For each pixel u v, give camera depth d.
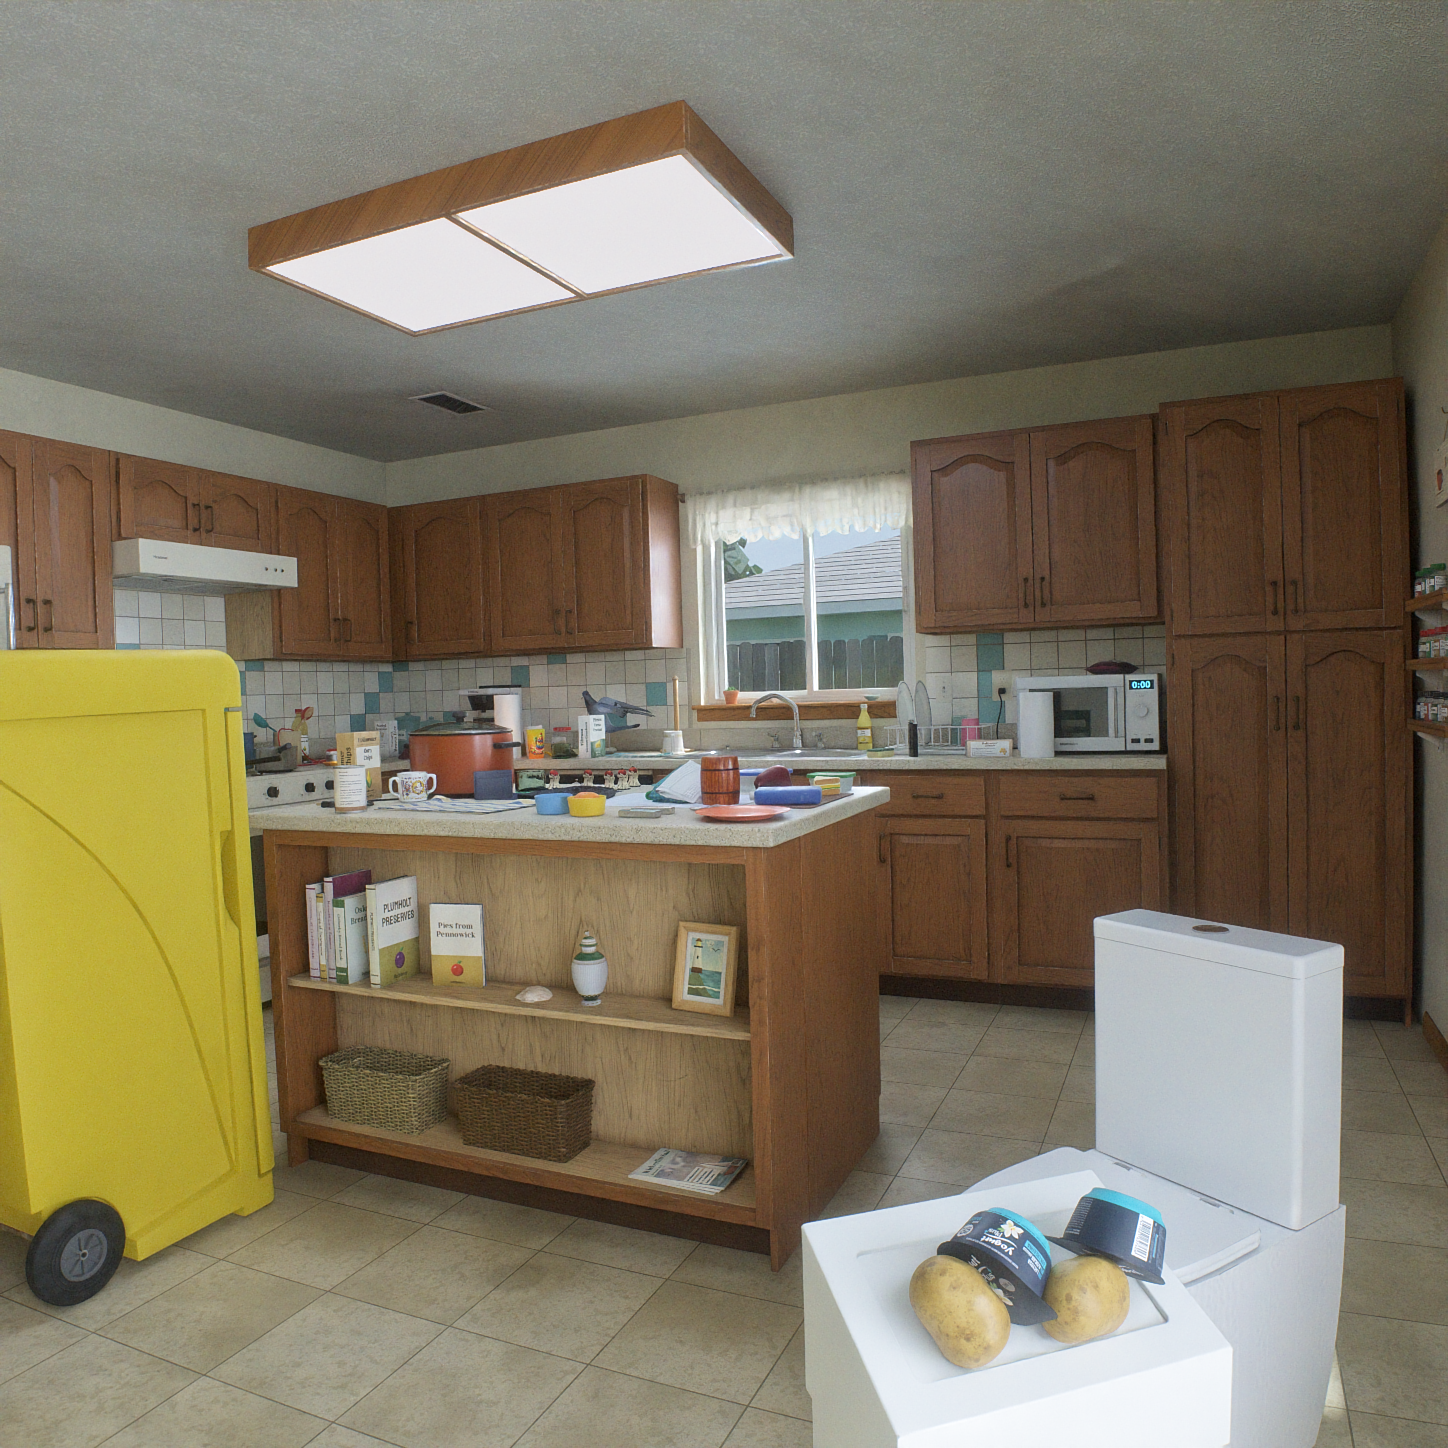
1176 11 1.949
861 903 2.690
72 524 3.686
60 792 2.059
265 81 2.093
